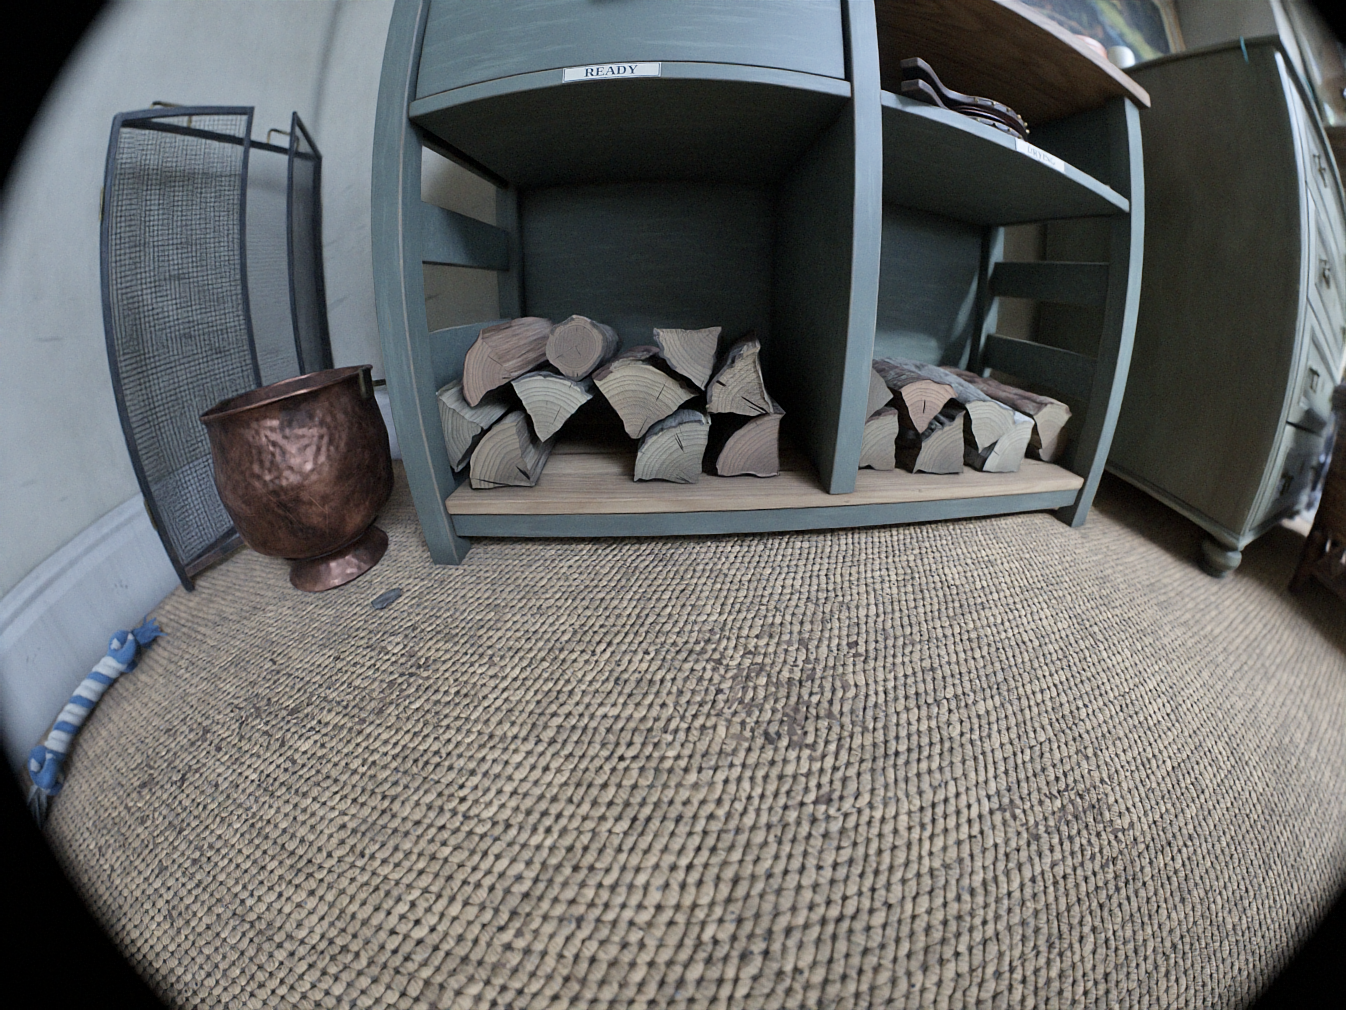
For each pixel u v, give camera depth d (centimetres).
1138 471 54.7
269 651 27.8
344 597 39.0
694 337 46.0
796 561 52.1
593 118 37.7
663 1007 10.2
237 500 27.4
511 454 46.9
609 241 69.8
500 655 35.5
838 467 47.4
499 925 13.5
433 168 61.3
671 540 56.5
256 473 28.0
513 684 32.4
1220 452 35.6
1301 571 22.9
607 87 30.6
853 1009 9.3
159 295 22.6
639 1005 10.2
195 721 15.7
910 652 36.5
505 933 13.1
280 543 31.6
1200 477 40.0
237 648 26.2
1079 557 48.4
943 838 19.0
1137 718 22.2
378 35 42.9
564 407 48.8
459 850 17.5
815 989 11.0
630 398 48.7
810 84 30.6
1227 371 32.7
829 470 48.4
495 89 27.9
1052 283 57.6
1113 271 42.1
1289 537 38.6
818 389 53.6
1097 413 50.2
